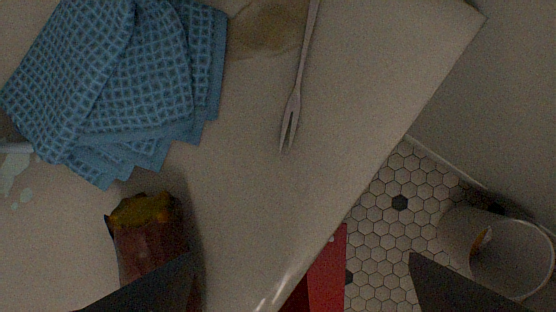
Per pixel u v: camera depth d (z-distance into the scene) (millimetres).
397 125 317
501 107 493
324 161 323
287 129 323
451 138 808
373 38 313
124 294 98
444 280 102
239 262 335
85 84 281
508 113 496
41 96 308
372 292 1224
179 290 114
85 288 346
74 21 284
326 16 314
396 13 310
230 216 332
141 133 307
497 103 489
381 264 1215
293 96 318
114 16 270
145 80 293
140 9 287
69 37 287
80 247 343
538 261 973
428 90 313
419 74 313
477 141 706
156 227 284
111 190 337
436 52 311
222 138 327
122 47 280
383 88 316
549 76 357
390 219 1202
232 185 330
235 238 334
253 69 321
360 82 316
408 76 314
